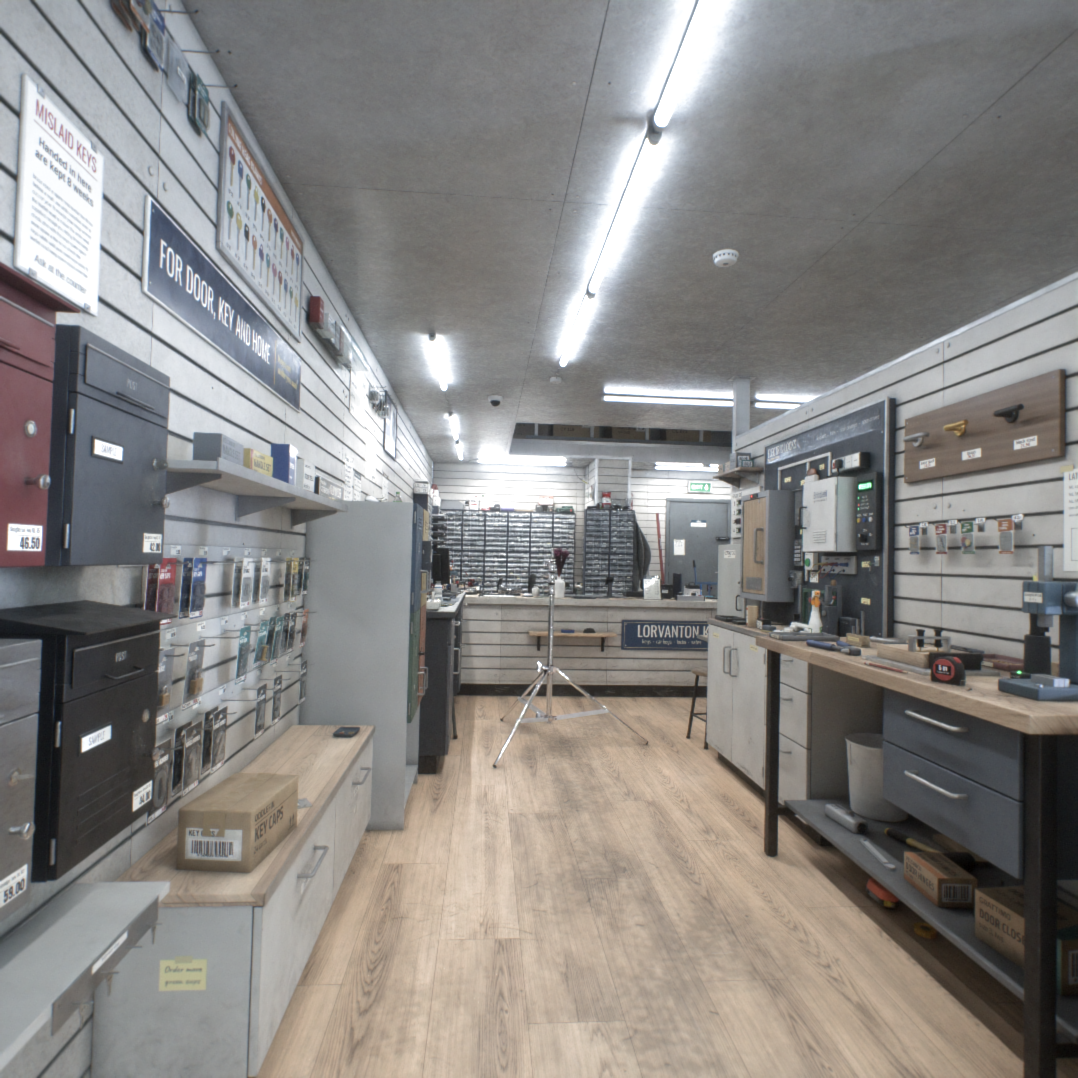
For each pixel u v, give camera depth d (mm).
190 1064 1346
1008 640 2203
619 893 2331
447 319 3677
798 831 2913
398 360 4474
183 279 1623
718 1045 1608
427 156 2181
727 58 1726
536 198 2419
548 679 4219
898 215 2474
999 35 1630
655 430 9546
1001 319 2257
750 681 3354
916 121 1951
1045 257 2777
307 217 2597
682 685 5745
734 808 3167
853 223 2540
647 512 9488
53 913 1157
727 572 4447
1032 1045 1378
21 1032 872
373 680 2828
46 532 994
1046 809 1377
